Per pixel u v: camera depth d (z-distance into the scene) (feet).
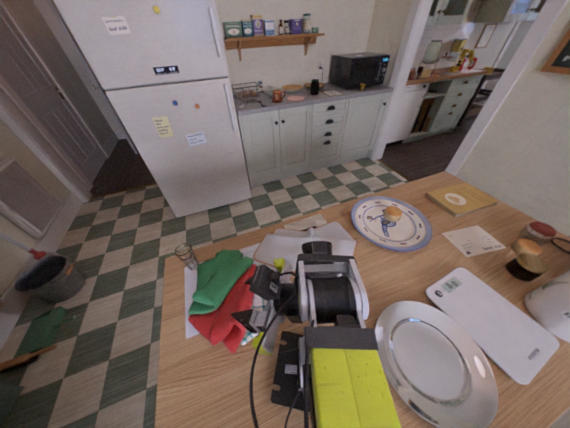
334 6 6.762
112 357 3.950
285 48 6.993
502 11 8.125
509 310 1.618
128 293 4.915
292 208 7.008
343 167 8.893
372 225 2.382
